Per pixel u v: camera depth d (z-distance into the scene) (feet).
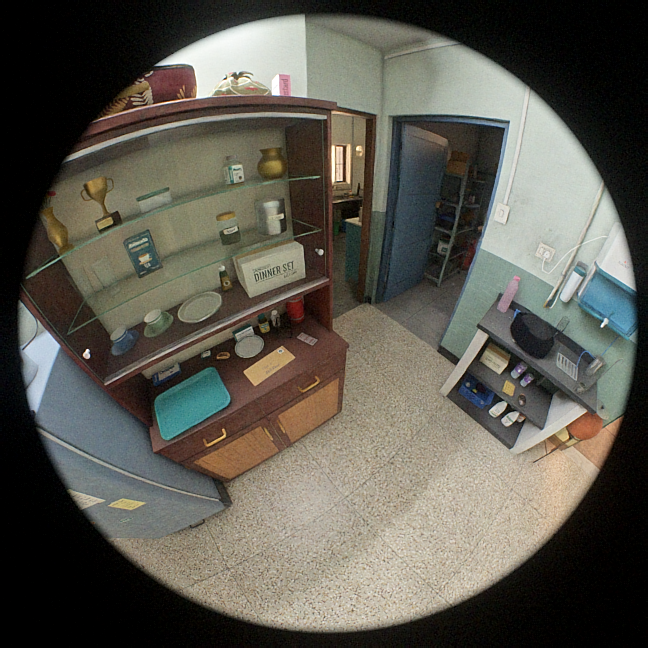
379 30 2.149
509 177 2.957
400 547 2.845
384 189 5.775
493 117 2.480
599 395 2.552
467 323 5.449
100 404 1.544
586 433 2.355
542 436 3.113
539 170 2.386
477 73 2.087
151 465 1.896
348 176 14.056
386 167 5.316
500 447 4.145
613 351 2.189
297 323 3.823
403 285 9.117
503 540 2.436
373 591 2.191
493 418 4.625
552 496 2.762
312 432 4.958
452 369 6.214
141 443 1.971
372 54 2.979
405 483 3.905
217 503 2.893
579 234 2.273
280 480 4.047
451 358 6.358
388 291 8.565
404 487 3.838
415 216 7.036
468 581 1.994
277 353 3.310
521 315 3.373
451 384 5.153
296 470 4.239
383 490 3.836
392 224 6.691
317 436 4.879
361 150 13.022
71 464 0.793
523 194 2.898
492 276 4.320
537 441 3.241
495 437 4.362
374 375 6.213
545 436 3.045
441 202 7.276
